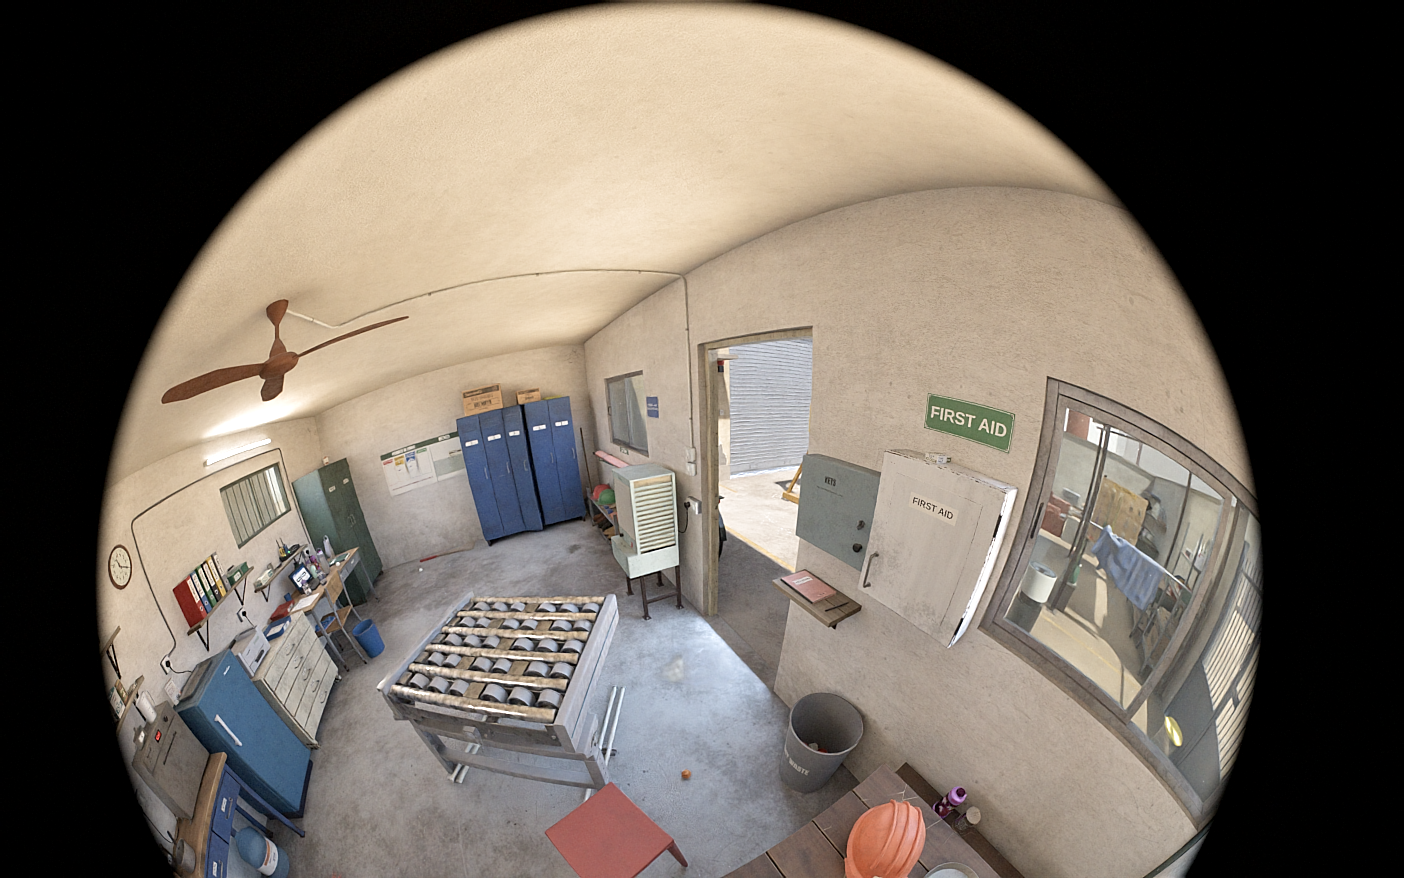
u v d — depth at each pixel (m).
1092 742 0.439
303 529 2.409
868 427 1.046
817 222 0.778
